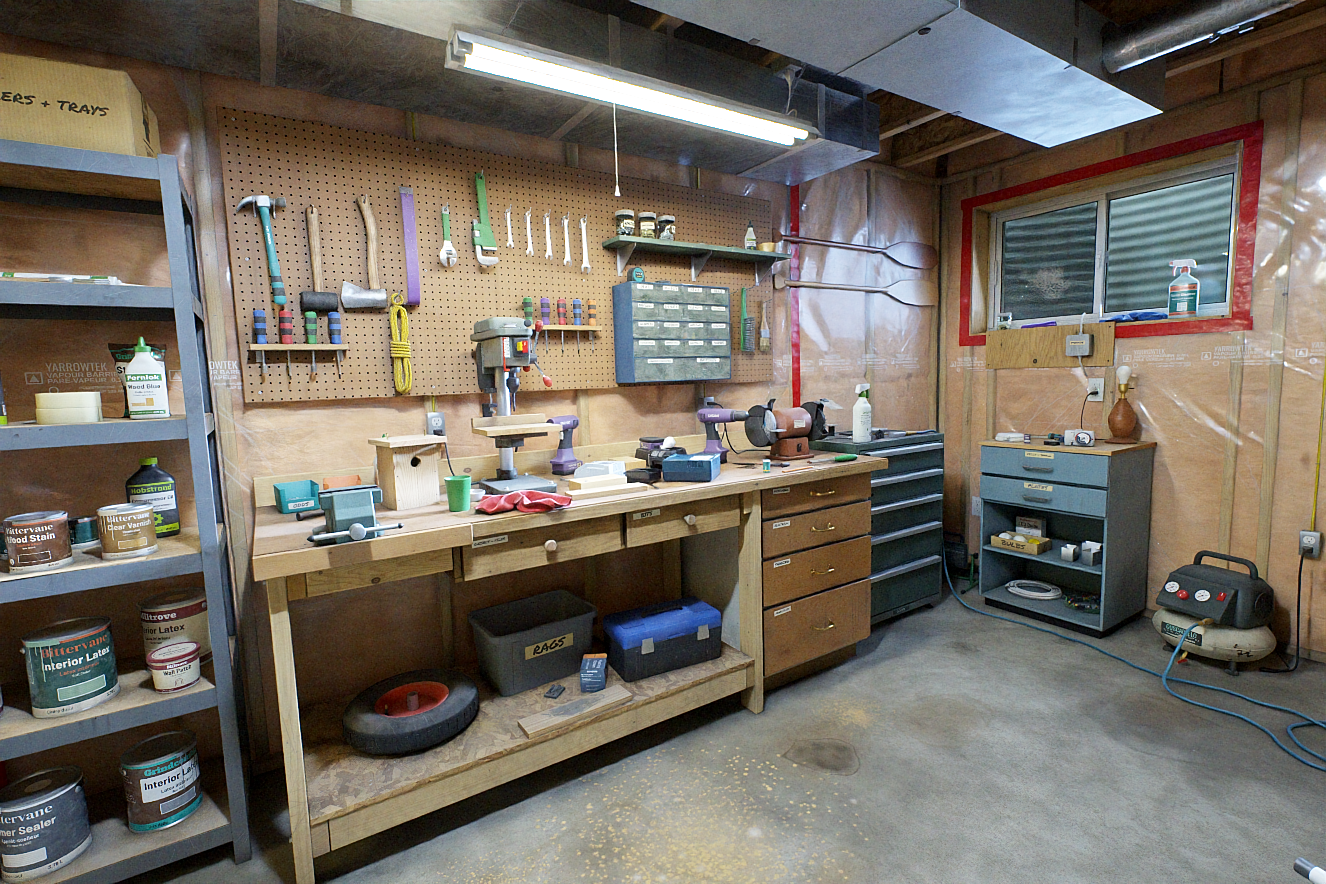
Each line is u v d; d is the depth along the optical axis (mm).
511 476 2115
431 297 2167
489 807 1835
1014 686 2434
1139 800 1782
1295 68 2492
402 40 1652
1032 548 3059
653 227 2499
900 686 2460
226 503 1944
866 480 2571
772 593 2321
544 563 1784
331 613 2099
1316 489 2515
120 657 1816
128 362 1638
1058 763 1958
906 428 3762
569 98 2025
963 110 2215
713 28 1641
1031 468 2939
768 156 2628
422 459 1838
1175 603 2575
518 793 1893
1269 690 2348
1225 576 2529
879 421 3618
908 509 3035
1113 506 2757
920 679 2510
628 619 2211
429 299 2164
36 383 1665
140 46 1642
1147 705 2271
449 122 2196
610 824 1750
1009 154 3453
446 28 1658
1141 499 2920
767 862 1598
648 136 2363
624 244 2474
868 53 1795
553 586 2576
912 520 3059
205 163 1833
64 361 1695
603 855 1637
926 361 3841
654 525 1983
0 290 1330
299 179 1929
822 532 2447
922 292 3710
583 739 1902
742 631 2320
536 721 1863
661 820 1760
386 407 2174
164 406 1549
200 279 1860
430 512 1755
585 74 1625
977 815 1742
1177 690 2368
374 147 2037
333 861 1645
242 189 1852
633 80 1690
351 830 1554
